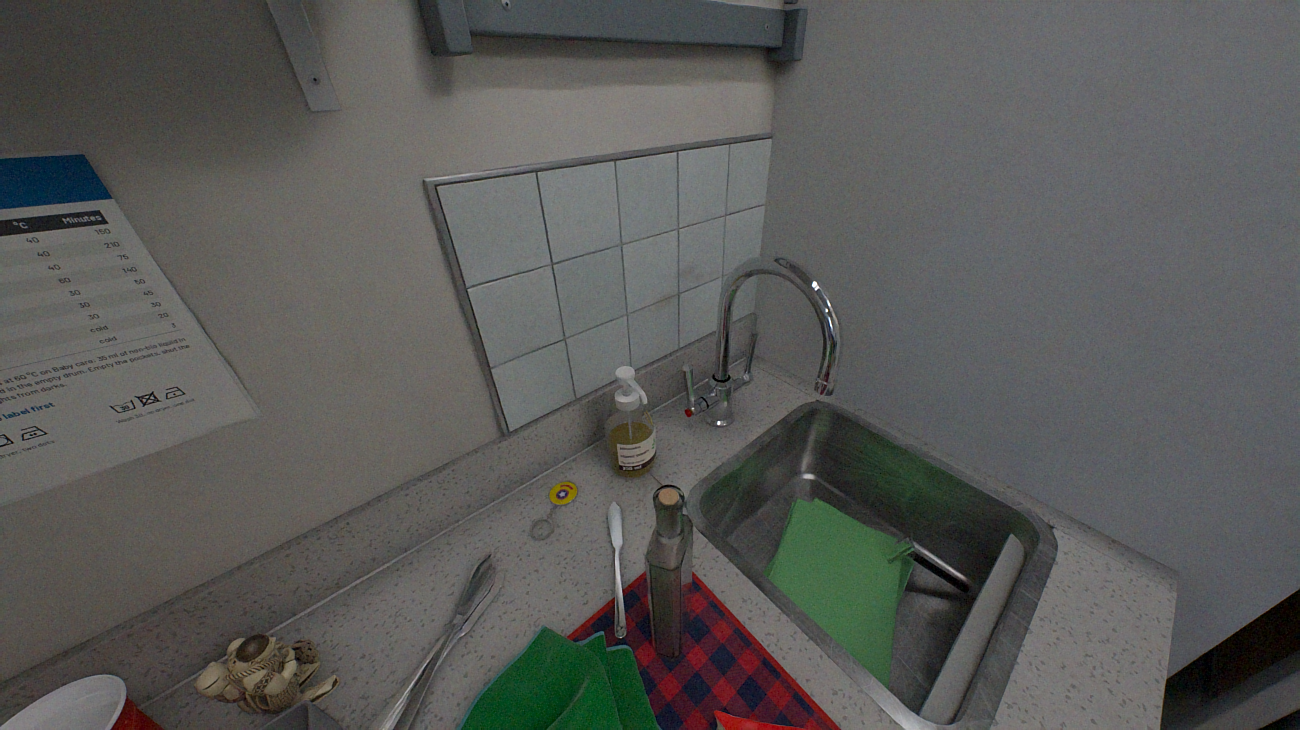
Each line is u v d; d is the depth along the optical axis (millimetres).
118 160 272
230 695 335
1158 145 380
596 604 459
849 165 592
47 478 304
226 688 331
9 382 276
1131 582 469
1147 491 474
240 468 381
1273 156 338
